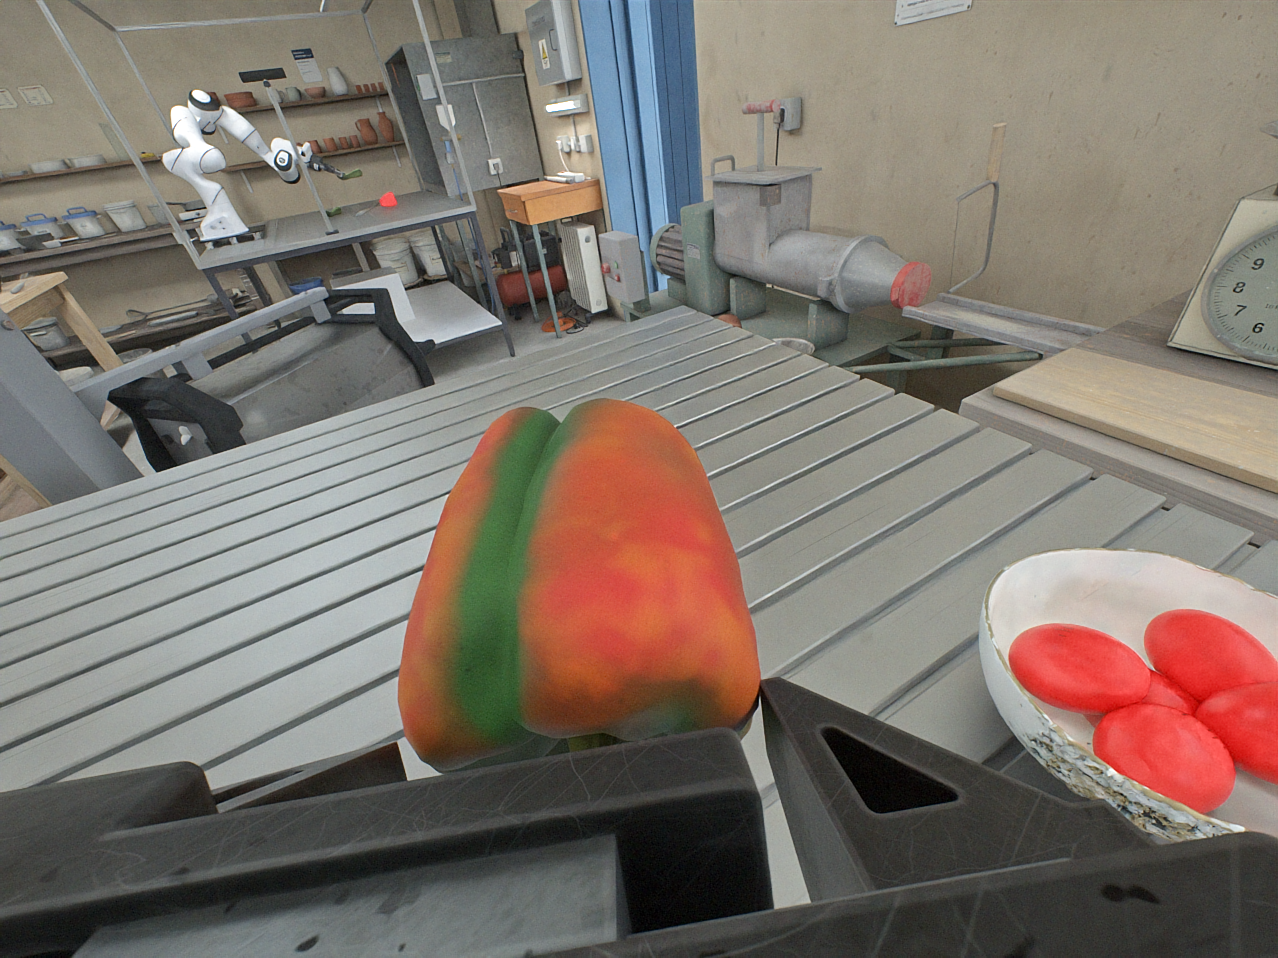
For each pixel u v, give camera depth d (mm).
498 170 3626
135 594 520
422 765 342
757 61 1816
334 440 734
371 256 5190
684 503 104
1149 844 58
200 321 4332
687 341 862
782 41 1701
